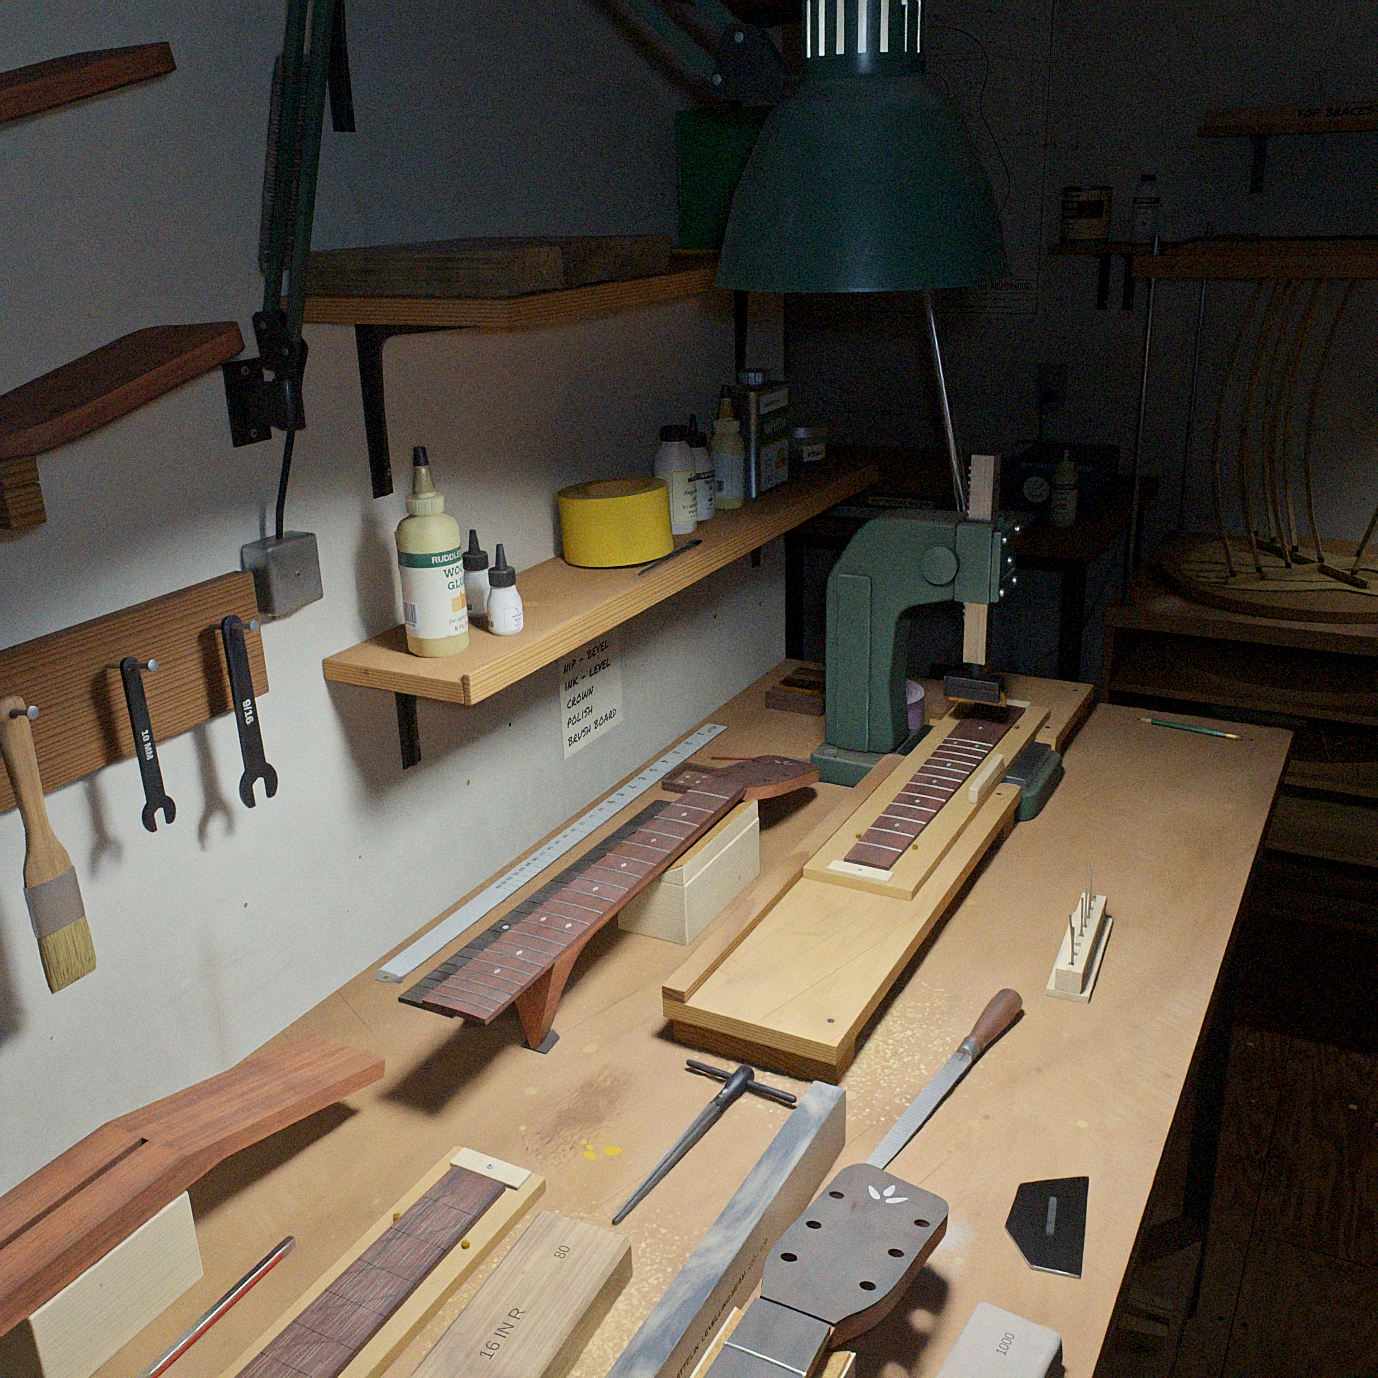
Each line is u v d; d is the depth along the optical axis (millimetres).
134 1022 1050
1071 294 3336
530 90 1326
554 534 1470
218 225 1016
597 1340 855
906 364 3587
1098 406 3389
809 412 3760
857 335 3626
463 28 1227
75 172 906
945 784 1457
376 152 1152
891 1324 859
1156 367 3296
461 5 1221
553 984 1113
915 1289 885
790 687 1839
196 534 1038
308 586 1109
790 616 3935
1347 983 2783
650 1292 890
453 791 1373
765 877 1410
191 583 1040
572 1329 828
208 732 1076
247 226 1041
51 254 899
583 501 1389
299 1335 843
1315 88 2962
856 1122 1043
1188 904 1332
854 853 1316
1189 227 3165
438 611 1152
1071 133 3221
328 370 1137
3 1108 957
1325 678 2816
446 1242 913
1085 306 3329
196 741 1066
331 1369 818
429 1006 1040
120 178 937
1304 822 2894
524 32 1305
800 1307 754
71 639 931
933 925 1253
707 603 1815
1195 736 1718
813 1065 1086
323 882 1220
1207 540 3190
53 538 930
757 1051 1110
